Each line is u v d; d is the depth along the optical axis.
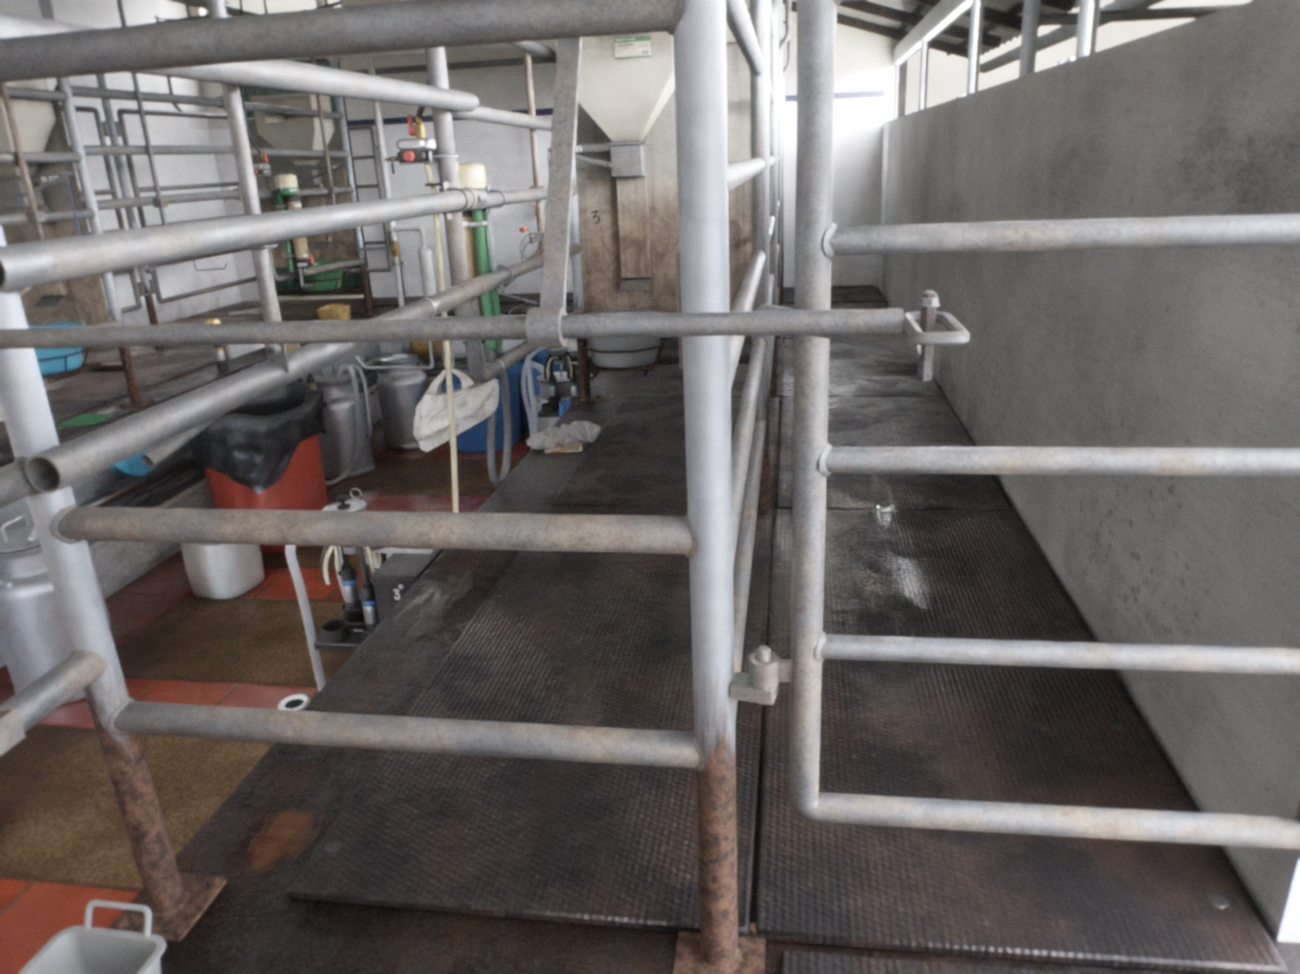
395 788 1.532
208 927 1.283
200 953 1.240
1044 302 2.335
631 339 3.513
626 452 3.236
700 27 0.800
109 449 1.106
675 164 3.600
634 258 3.698
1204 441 1.417
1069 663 0.954
